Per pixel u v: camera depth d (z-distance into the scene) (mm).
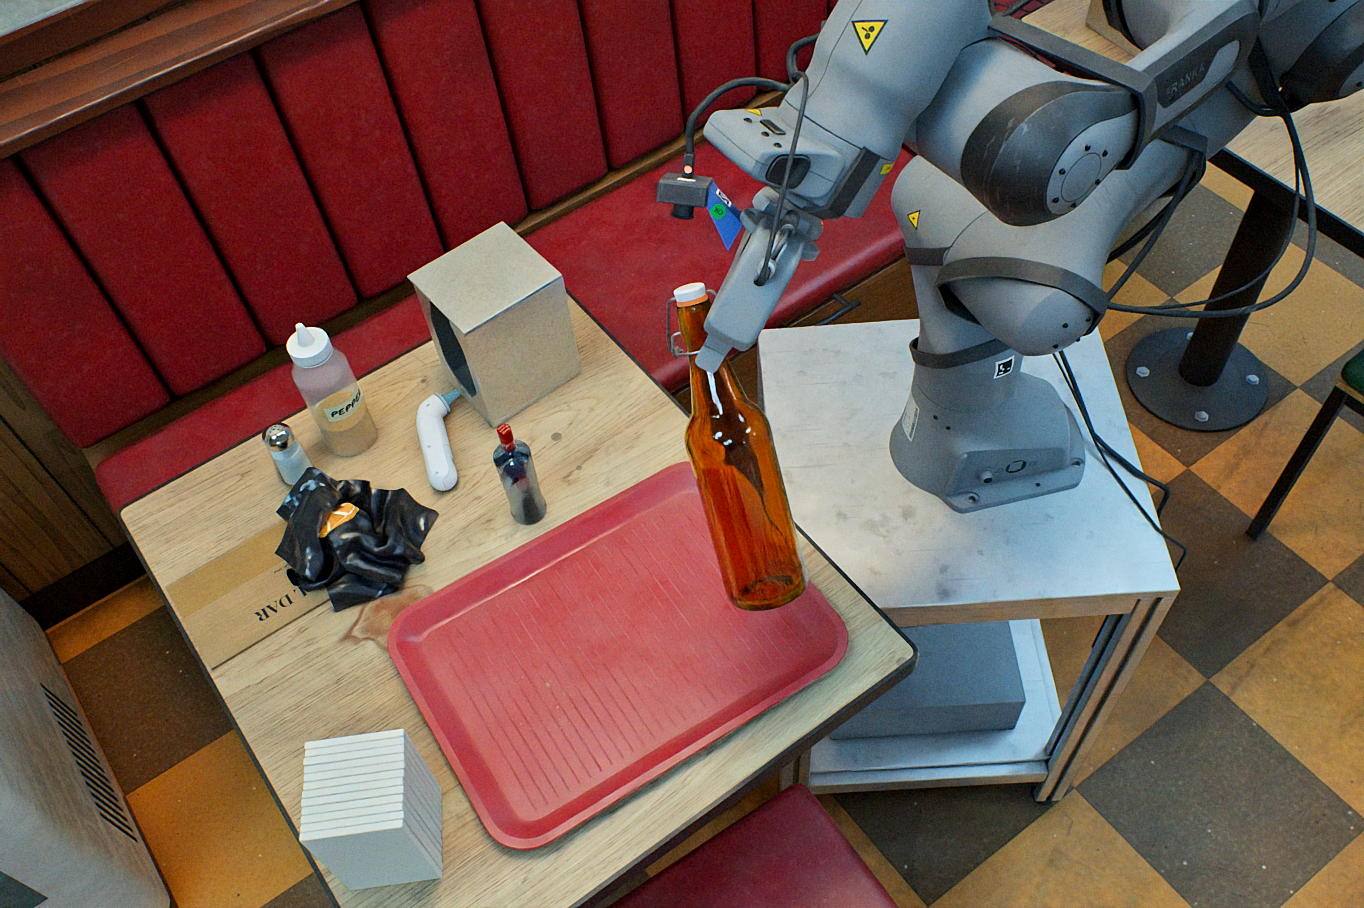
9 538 1999
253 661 1271
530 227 2047
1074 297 1078
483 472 1392
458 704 1225
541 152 1963
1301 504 2162
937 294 1167
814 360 1535
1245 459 2225
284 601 1306
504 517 1355
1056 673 2008
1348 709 1940
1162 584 1322
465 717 1216
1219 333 2175
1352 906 1769
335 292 1896
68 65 1522
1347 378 1765
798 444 1462
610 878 1117
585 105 1956
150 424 1943
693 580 1289
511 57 1817
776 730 1189
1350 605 2043
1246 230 1996
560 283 1336
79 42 1536
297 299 1862
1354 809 1849
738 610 1265
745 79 860
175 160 1617
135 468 1798
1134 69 809
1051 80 794
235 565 1337
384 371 1490
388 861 1072
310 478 1353
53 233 1578
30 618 2079
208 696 2087
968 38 824
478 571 1293
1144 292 2472
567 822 1130
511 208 1999
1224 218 2576
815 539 1384
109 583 2200
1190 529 2148
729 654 1237
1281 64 1030
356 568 1280
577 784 1168
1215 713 1951
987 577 1341
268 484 1403
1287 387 2312
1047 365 1506
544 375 1424
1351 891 1781
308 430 1445
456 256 1355
